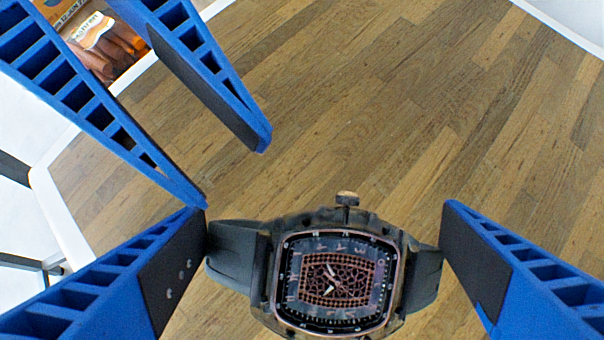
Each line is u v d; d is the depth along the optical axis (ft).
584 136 0.858
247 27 1.124
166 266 0.282
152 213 0.894
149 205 0.903
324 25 1.095
